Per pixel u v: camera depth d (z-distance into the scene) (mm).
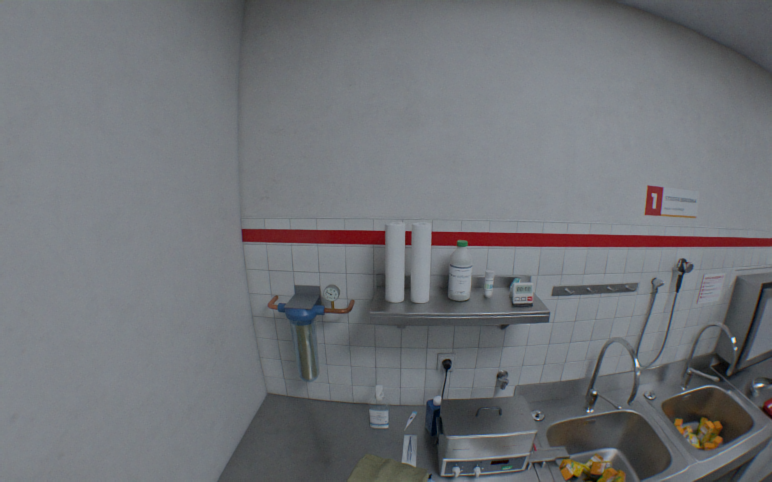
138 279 624
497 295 1078
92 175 475
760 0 429
